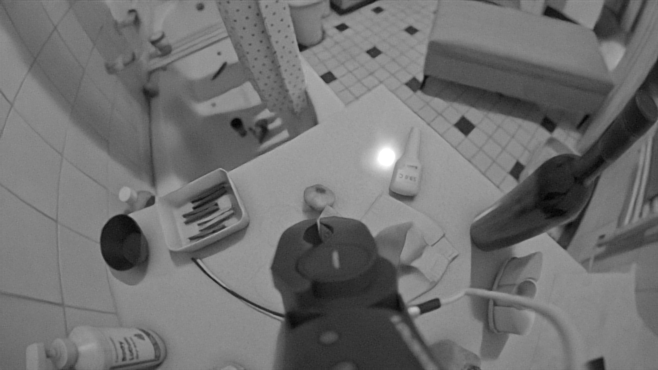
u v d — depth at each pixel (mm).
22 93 252
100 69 624
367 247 110
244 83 1501
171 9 1644
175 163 709
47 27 400
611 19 1512
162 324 164
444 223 284
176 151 787
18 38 278
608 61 1171
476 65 1107
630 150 405
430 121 1255
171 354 119
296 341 51
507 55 996
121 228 282
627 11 1249
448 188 328
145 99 896
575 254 329
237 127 1122
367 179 370
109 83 650
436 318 168
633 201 195
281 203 354
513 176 884
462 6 1340
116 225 278
